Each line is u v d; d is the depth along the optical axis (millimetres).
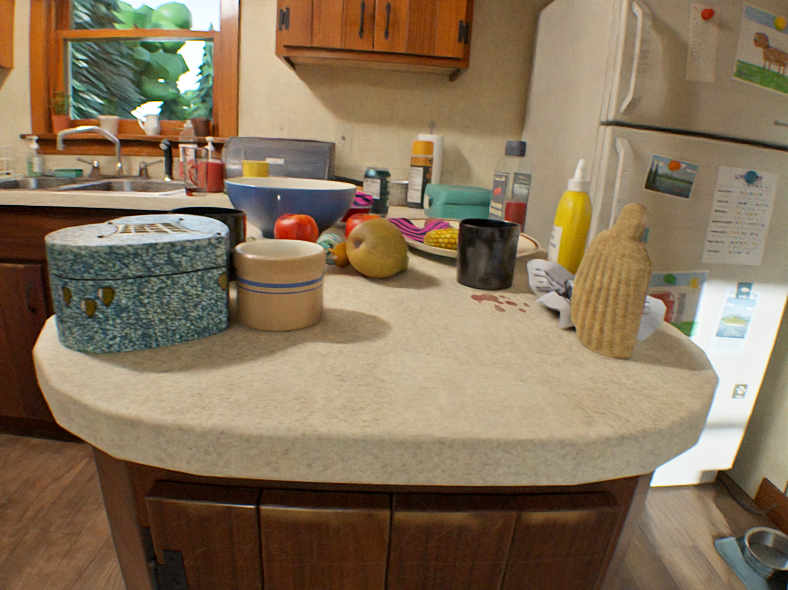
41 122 1735
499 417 284
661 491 1498
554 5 1513
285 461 261
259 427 258
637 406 305
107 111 1728
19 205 1272
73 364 305
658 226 1210
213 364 325
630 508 341
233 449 257
